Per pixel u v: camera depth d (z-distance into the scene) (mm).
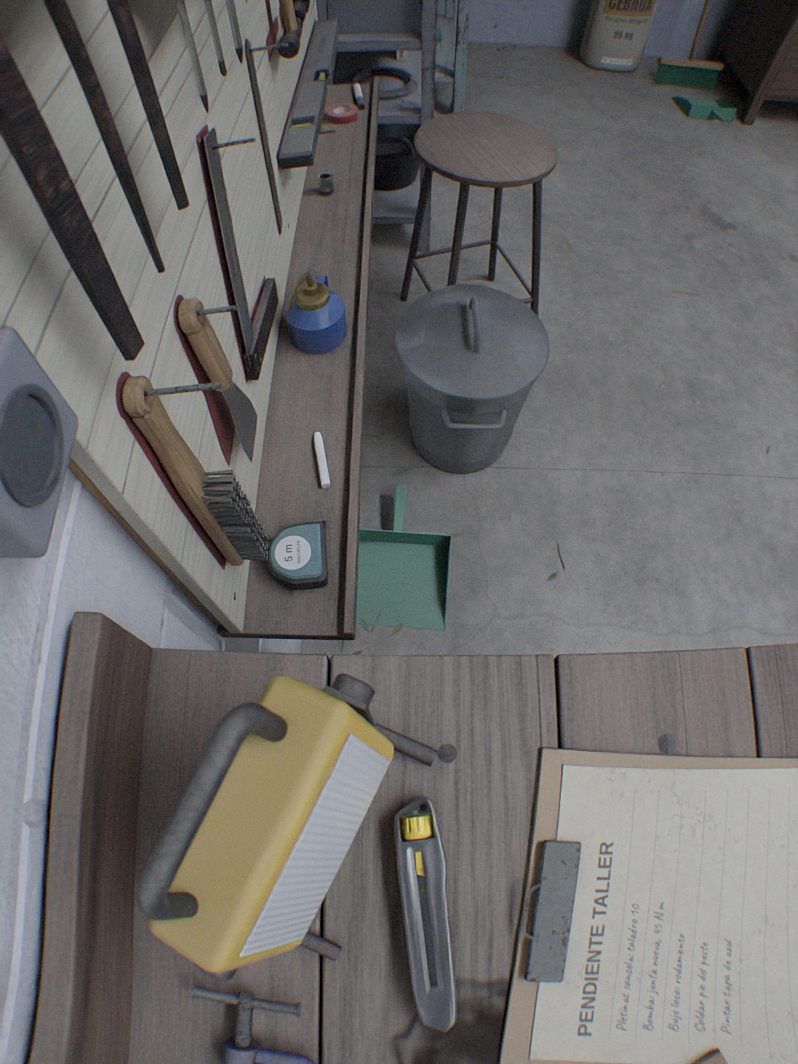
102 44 290
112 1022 310
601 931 354
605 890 365
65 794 319
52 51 246
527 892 369
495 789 402
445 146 1157
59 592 370
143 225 323
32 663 338
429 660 439
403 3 1132
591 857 375
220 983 350
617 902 361
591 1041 323
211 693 433
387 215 1719
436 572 1418
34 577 341
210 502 529
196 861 242
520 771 406
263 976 353
